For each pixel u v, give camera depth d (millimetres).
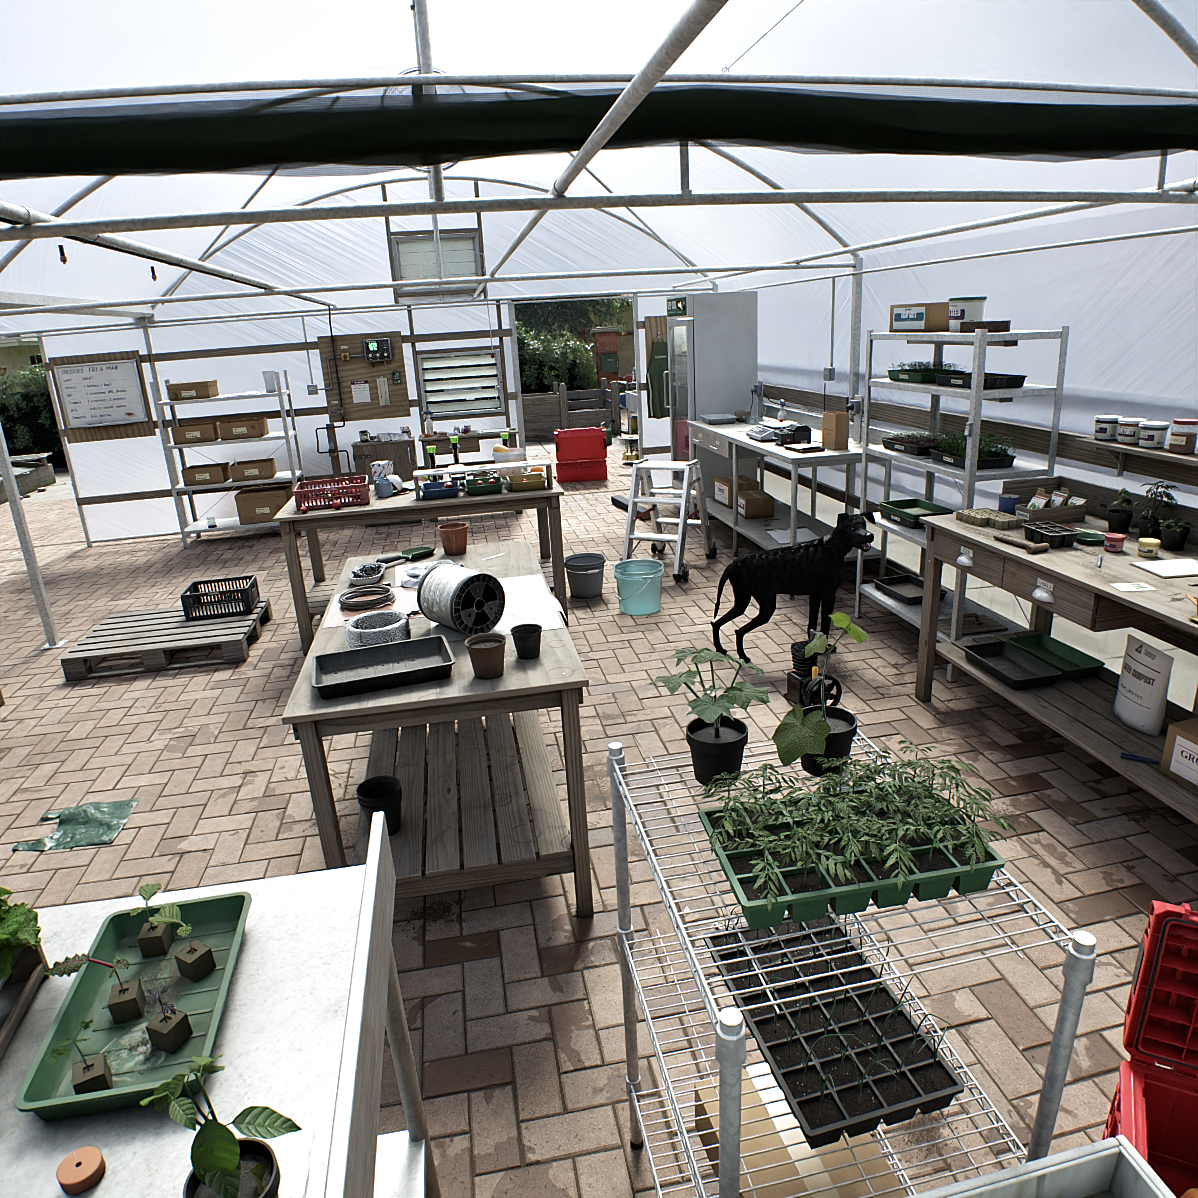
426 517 4540
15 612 5780
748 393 7001
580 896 2425
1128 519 3048
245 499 7366
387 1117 1832
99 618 5525
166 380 7299
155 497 7623
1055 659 3410
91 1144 884
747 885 1012
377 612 2565
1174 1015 1535
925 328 3884
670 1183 1654
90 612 5669
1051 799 2887
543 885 2610
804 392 6202
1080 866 2528
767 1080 1521
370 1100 915
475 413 7976
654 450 8392
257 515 7431
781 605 5026
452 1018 2106
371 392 7689
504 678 2215
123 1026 1048
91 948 1134
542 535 5404
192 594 4871
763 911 983
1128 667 2842
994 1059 1883
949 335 3551
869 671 4033
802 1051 1208
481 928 2431
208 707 4042
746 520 6168
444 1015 2117
